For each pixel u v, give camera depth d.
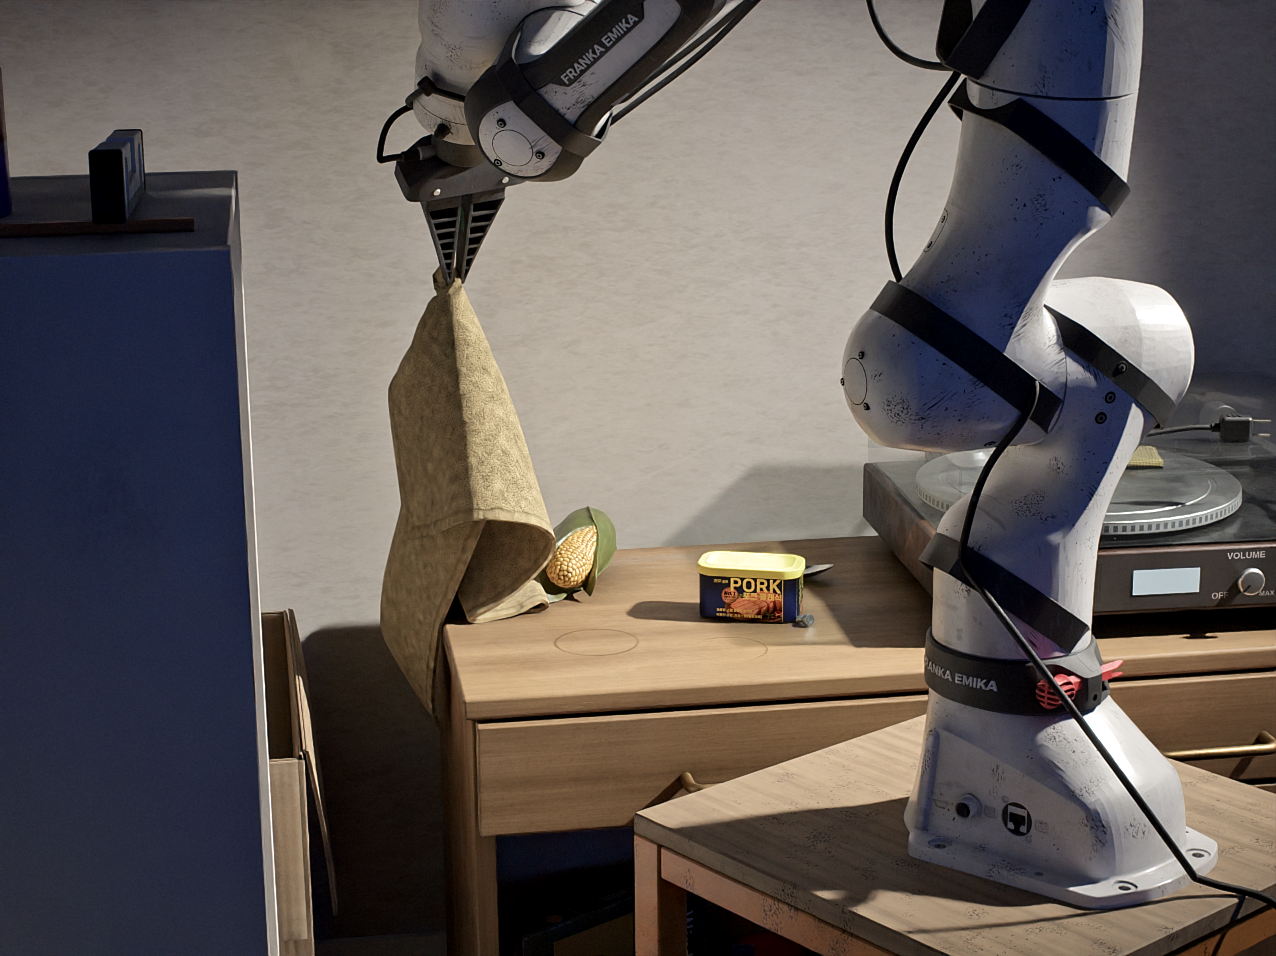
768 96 2.204
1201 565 1.948
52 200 1.482
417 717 2.302
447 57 1.745
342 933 2.346
